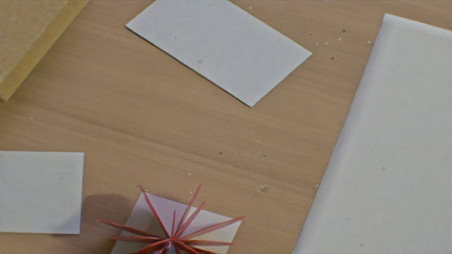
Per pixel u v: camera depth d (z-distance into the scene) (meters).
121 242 0.400
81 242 0.400
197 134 0.419
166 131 0.419
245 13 0.440
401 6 0.445
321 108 0.425
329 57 0.434
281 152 0.418
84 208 0.406
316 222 0.407
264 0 0.443
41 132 0.417
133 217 0.404
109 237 0.379
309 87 0.429
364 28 0.440
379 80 0.431
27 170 0.410
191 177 0.412
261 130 0.421
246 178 0.413
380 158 0.418
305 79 0.430
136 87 0.426
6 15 0.382
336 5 0.444
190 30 0.435
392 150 0.419
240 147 0.418
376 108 0.426
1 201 0.404
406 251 0.403
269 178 0.413
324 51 0.435
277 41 0.435
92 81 0.426
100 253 0.399
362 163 0.417
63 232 0.401
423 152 0.420
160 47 0.432
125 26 0.436
